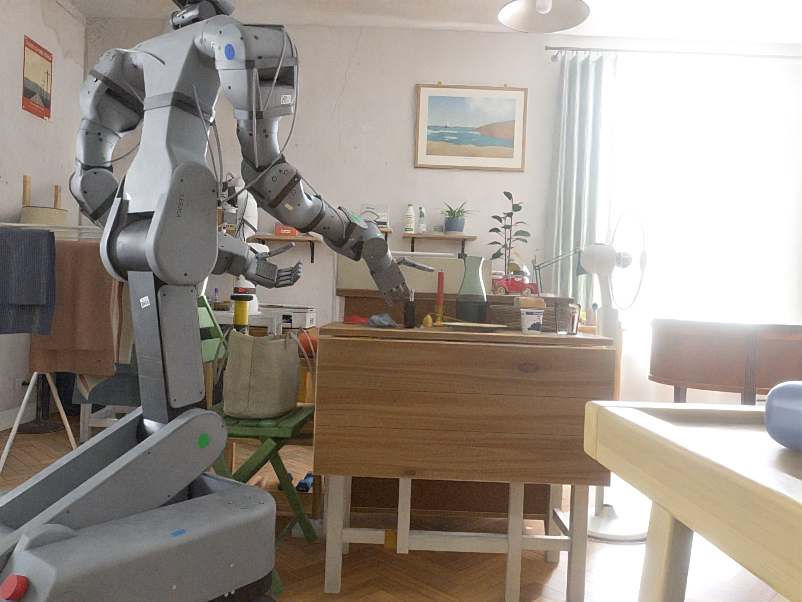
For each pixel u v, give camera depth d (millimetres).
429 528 2349
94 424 3339
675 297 4331
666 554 278
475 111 4378
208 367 2281
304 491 2482
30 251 1769
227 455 2640
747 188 4317
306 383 3942
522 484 1777
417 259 2186
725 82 4301
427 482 2199
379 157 4398
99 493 1241
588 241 4295
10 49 3582
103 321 1917
